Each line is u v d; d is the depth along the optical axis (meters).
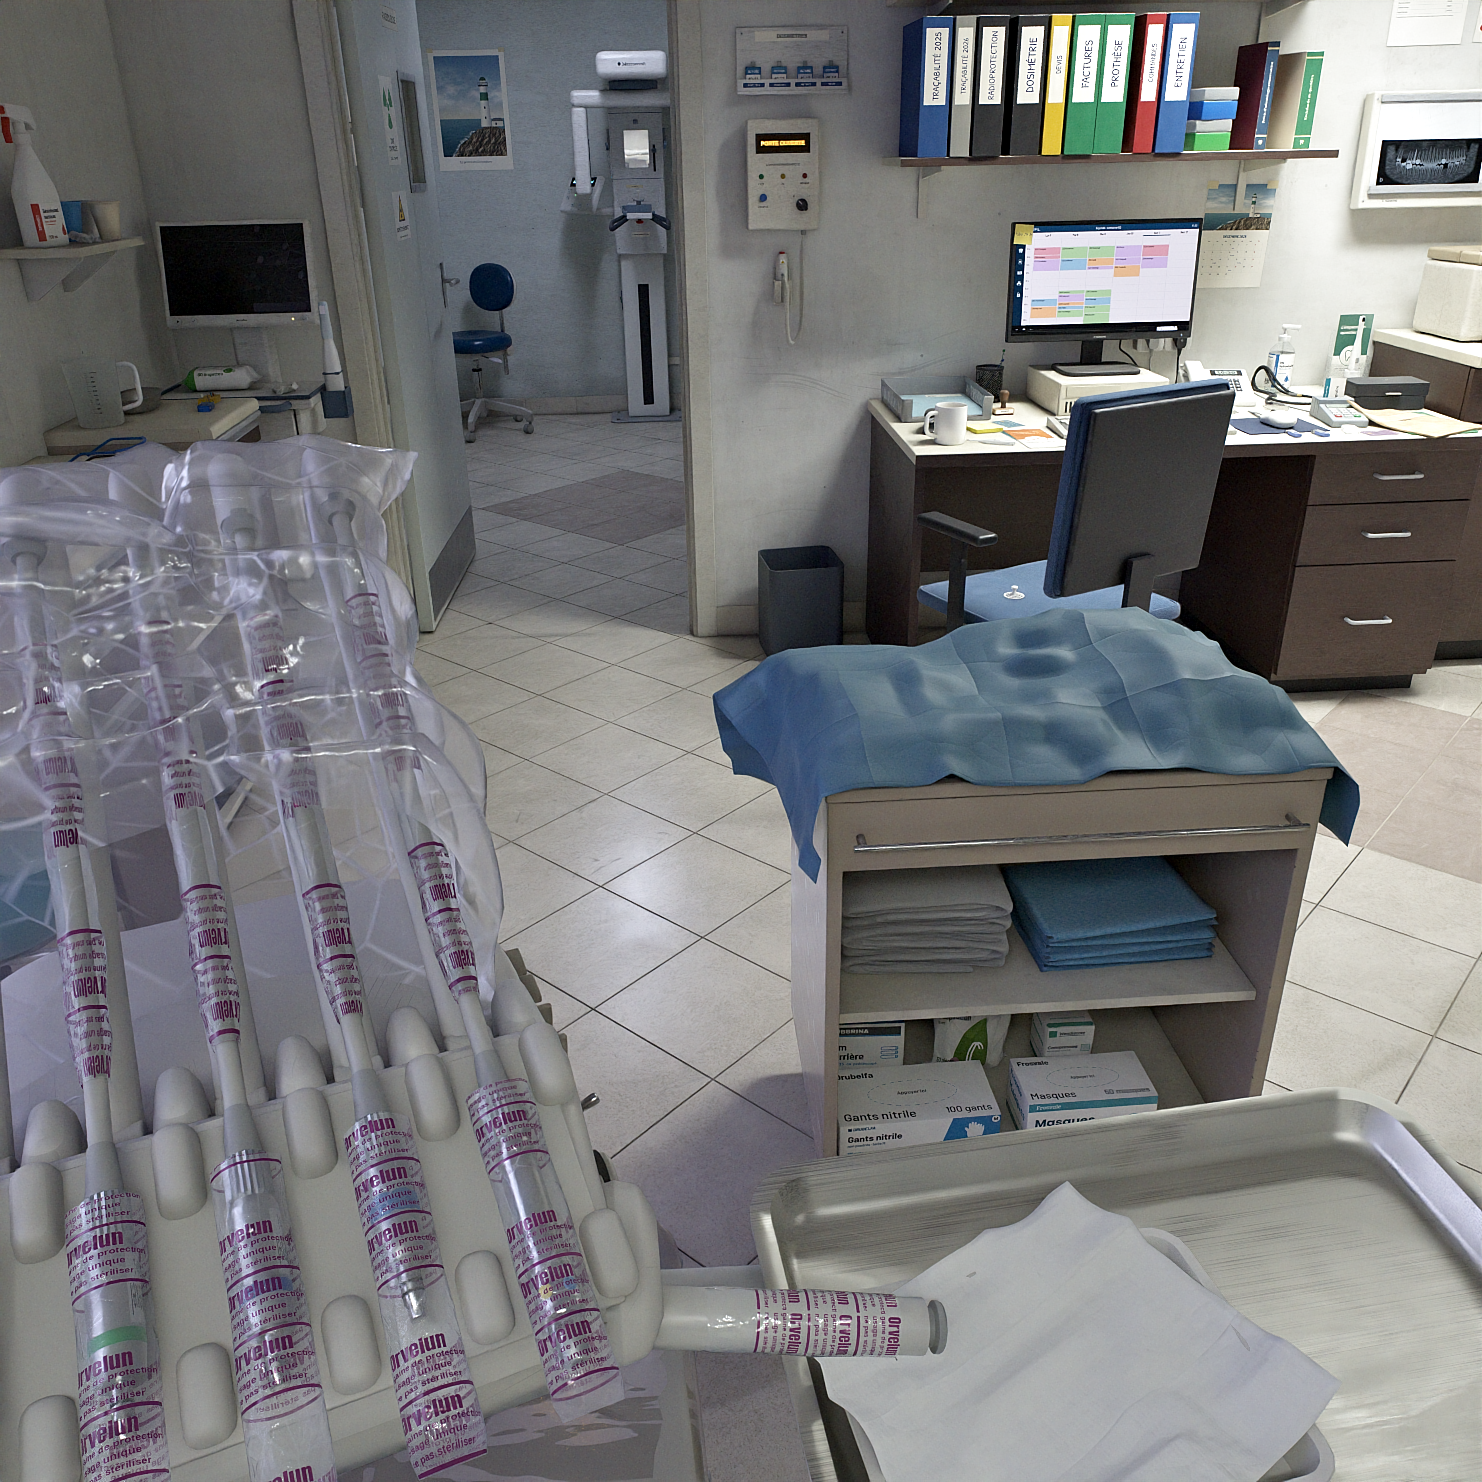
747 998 2.337
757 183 3.437
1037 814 1.533
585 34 6.613
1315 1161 0.867
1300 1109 0.877
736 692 1.885
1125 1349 0.714
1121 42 3.133
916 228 3.570
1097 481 2.541
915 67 3.195
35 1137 0.591
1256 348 3.780
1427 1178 0.830
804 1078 1.968
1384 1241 0.803
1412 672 3.509
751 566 3.970
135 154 3.355
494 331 6.947
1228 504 3.698
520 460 6.367
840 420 3.790
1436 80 3.494
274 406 3.155
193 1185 0.560
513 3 6.531
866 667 1.734
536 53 6.636
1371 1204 0.831
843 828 1.524
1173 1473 0.637
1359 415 3.281
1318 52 3.241
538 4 6.541
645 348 7.106
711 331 3.654
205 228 3.286
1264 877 1.675
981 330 3.704
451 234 6.987
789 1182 0.821
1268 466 3.445
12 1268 0.537
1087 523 2.582
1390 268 3.705
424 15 6.528
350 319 3.562
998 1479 0.650
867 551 3.974
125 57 3.263
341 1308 0.535
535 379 7.353
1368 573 3.349
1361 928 2.505
